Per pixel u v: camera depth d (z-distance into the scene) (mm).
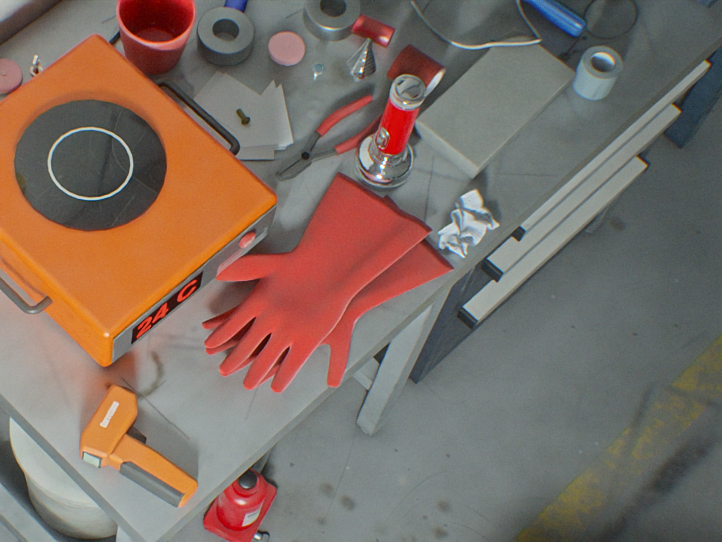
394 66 2291
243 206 2109
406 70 2285
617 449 3058
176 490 2025
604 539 2984
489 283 2832
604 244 3240
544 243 2871
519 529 2983
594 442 3062
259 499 2824
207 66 2328
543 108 2311
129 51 2274
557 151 2301
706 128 3367
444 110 2283
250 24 2325
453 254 2224
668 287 3208
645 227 3262
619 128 2327
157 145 2133
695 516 3012
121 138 2134
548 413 3082
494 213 2254
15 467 2978
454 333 2944
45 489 2687
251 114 2292
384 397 2879
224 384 2125
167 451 2082
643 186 3301
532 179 2280
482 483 3016
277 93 2308
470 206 2247
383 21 2377
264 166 2264
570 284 3199
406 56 2286
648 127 2777
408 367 2783
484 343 3135
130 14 2298
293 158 2259
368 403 2943
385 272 2198
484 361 3119
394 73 2296
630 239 3248
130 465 2033
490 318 3158
